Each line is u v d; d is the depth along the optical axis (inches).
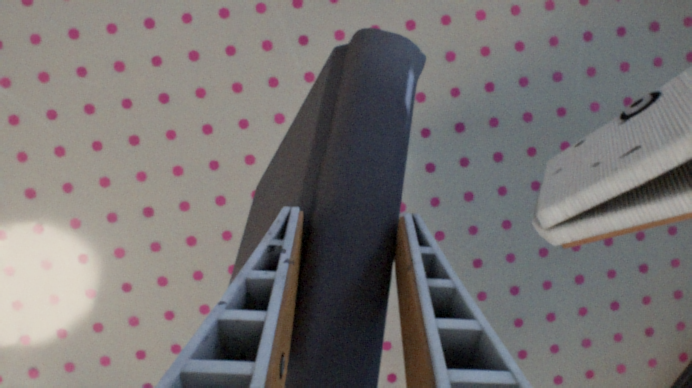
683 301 14.23
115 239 12.99
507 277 13.81
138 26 12.51
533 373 14.13
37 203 12.77
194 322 13.34
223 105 12.84
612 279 14.02
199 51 12.67
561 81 13.38
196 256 13.17
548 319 14.01
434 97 13.19
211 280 13.26
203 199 13.04
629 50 13.42
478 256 13.69
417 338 3.03
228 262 13.24
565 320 14.04
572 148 2.03
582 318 14.07
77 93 12.57
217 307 2.96
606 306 14.09
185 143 12.87
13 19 12.30
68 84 12.54
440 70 13.13
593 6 13.24
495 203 13.58
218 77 12.77
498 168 13.49
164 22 12.55
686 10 13.42
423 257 3.71
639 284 14.09
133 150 12.80
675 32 13.46
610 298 14.07
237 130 12.93
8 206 12.72
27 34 12.36
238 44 12.72
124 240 13.00
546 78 13.34
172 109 12.77
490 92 13.27
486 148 13.41
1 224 12.76
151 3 12.48
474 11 13.04
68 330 13.13
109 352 13.26
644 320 14.21
